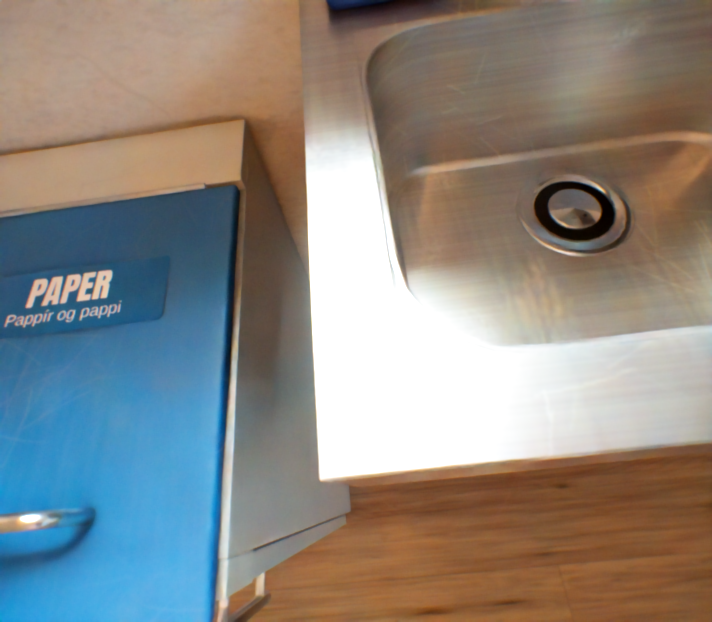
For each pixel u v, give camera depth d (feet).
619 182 1.071
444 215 1.081
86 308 1.012
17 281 1.077
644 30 0.881
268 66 1.198
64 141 1.369
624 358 0.472
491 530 2.737
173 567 0.728
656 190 1.046
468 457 0.441
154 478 0.804
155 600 0.707
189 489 0.787
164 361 0.922
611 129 1.099
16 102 1.229
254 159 1.358
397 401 0.477
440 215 1.082
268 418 1.146
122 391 0.899
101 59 1.138
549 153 1.139
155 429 0.850
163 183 1.197
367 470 0.445
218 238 1.076
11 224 1.184
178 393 0.883
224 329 0.947
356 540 2.793
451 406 0.468
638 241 0.982
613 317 0.899
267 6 1.054
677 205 1.018
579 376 0.468
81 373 0.931
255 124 1.375
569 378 0.468
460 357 0.494
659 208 1.020
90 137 1.364
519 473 2.880
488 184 1.114
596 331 0.888
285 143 1.458
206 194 1.157
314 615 2.621
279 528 1.120
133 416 0.869
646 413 0.442
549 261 0.982
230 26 1.090
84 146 1.318
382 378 0.492
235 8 1.052
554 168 1.116
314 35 0.855
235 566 0.797
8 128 1.306
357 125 0.710
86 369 0.934
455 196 1.107
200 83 1.227
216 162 1.215
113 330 0.976
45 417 0.889
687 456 2.819
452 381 0.481
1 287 1.073
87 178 1.243
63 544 0.765
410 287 0.989
